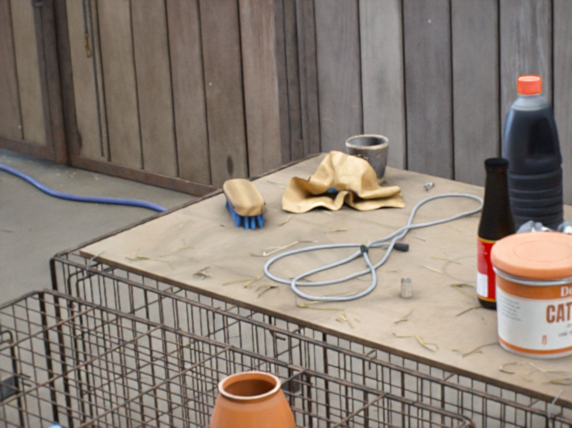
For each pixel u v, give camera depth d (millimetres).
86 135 5827
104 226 5262
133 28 5483
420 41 4660
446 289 2527
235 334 4343
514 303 2242
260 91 5163
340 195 2939
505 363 2247
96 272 2720
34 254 5034
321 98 4995
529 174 2663
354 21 4811
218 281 2611
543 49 4377
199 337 2480
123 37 5533
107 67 5637
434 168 4767
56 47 5745
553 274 2194
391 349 2326
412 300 2491
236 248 2758
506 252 2264
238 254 2729
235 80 5223
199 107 5377
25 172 5897
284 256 2708
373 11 4748
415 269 2619
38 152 5947
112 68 5620
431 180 3068
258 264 2678
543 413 2118
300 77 5022
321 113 5014
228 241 2794
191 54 5327
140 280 4770
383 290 2537
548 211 2680
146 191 5600
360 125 4922
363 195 2930
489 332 2355
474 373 2226
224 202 3002
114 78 5629
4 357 4262
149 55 5469
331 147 5028
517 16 4402
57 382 4093
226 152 5351
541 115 2640
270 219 2895
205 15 5227
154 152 5599
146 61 5488
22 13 5783
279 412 2079
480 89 4567
